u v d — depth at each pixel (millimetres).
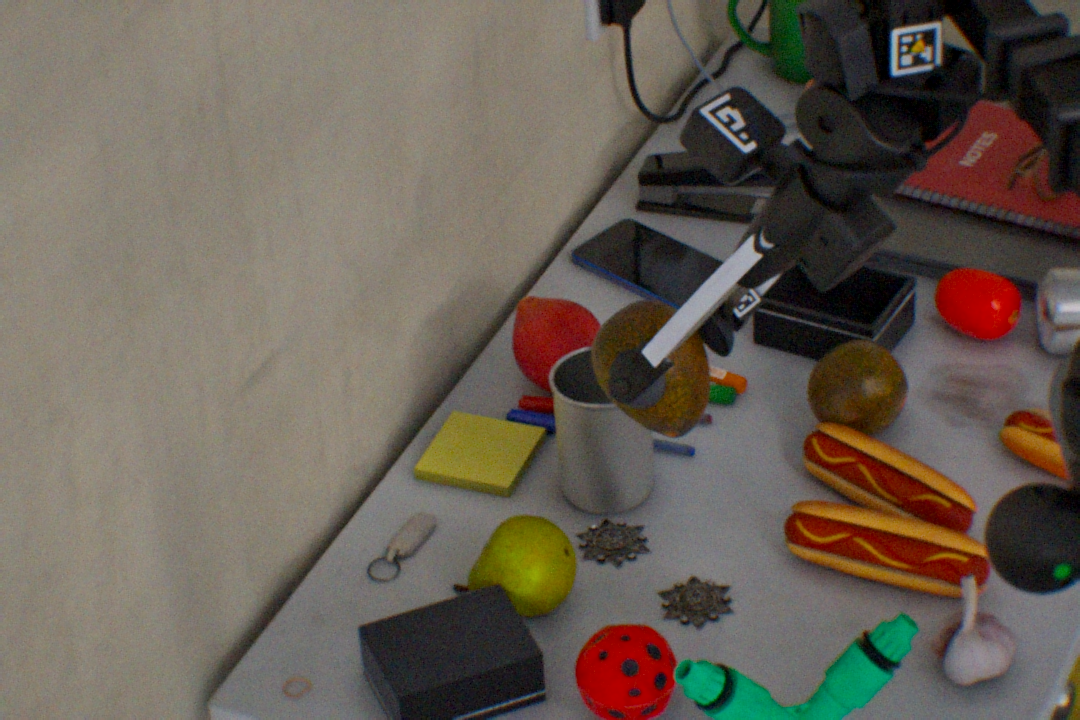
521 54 2326
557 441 2142
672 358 1929
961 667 1955
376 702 1998
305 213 2036
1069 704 2064
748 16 2809
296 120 1996
